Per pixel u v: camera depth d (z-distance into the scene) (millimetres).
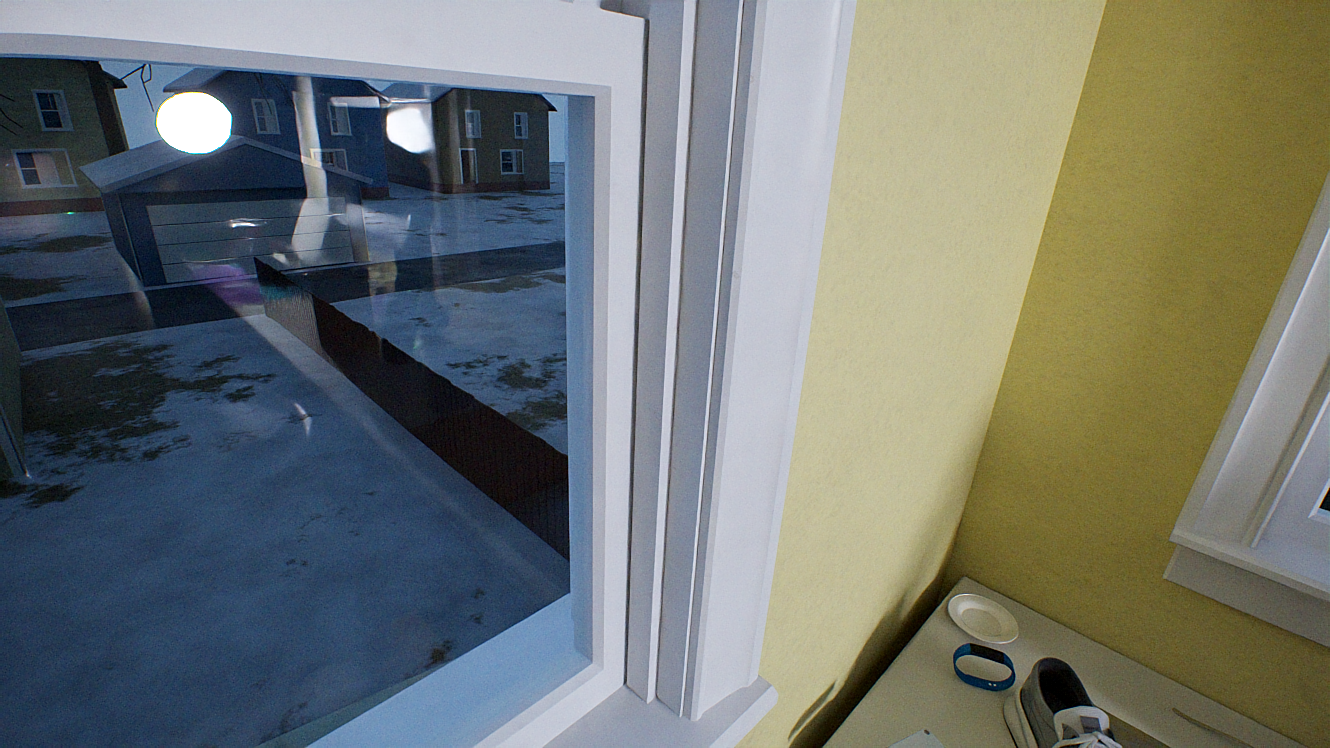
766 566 521
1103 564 965
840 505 660
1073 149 860
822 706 851
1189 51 750
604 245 394
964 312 762
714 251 384
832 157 400
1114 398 900
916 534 923
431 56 281
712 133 362
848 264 506
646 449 462
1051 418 968
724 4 335
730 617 521
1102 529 954
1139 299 849
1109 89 815
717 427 426
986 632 993
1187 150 775
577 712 531
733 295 388
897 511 816
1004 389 1008
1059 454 972
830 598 732
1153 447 880
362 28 258
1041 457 992
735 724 540
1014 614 1041
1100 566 969
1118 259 855
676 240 394
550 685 515
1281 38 690
